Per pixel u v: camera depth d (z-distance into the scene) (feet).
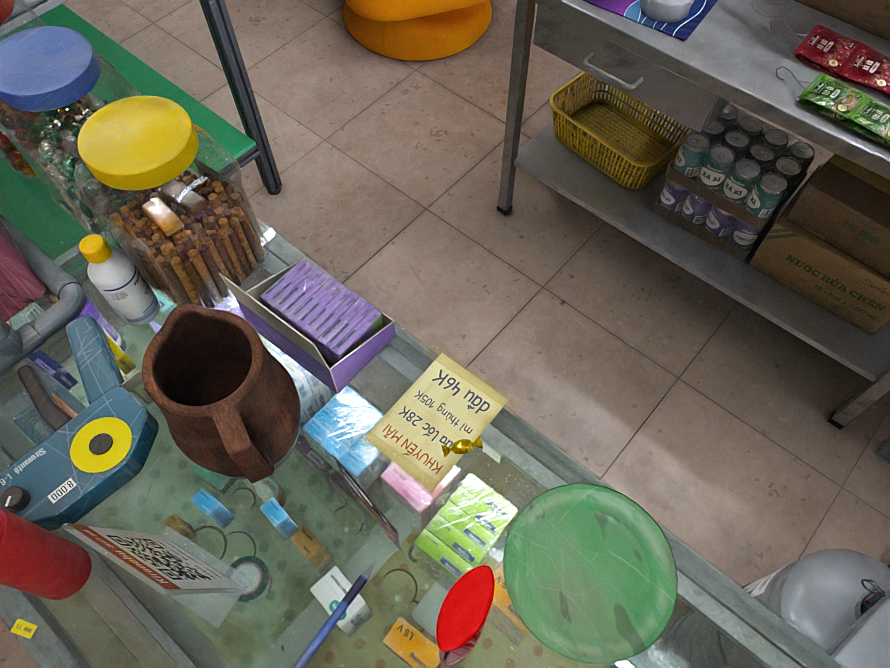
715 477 5.574
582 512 2.381
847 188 4.908
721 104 4.646
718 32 4.480
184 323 2.147
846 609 3.160
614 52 4.699
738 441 5.728
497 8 8.579
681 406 5.886
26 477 2.333
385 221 6.907
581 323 6.302
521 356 6.133
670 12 4.452
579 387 5.978
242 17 8.498
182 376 2.274
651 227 5.939
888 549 5.296
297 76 7.973
